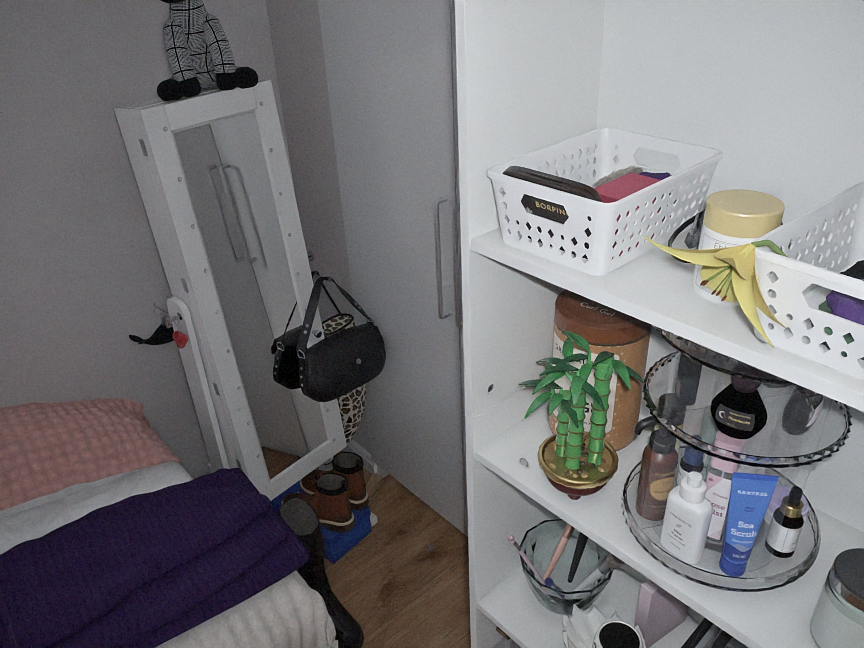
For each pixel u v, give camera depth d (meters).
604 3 0.895
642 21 0.868
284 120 2.169
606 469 0.959
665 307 0.717
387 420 2.351
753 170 0.832
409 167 1.745
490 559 1.227
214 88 1.715
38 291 1.872
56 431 1.704
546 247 0.813
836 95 0.736
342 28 1.740
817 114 0.756
